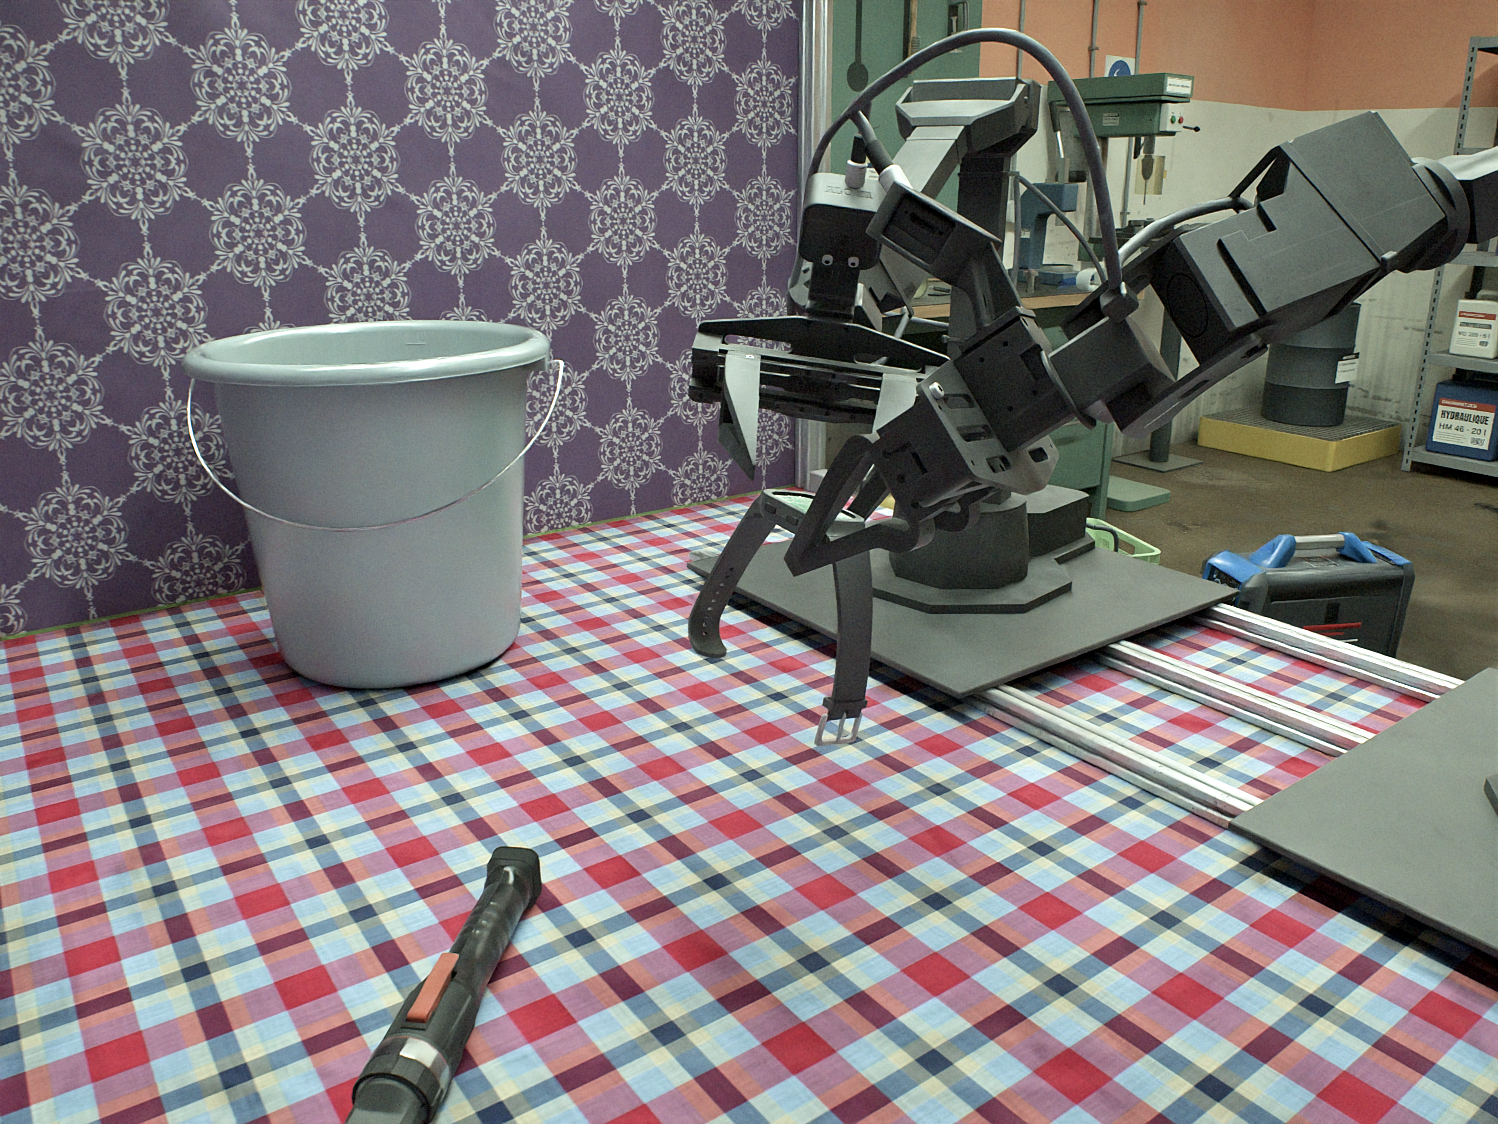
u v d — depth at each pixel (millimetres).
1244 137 5236
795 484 1515
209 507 1084
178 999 556
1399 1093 494
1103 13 4451
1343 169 435
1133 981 572
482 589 915
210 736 830
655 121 1257
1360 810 678
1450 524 4213
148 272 998
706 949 600
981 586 1031
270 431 818
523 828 714
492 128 1151
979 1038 535
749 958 593
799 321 651
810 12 1312
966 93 910
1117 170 4746
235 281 1044
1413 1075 504
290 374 776
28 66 902
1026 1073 513
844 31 3707
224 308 1045
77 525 1017
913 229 472
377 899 640
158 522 1059
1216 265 425
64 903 630
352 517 838
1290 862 672
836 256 641
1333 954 589
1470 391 4760
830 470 482
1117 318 445
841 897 644
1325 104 5385
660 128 1263
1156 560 3301
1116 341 450
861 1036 537
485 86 1135
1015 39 414
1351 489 4703
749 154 1341
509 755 805
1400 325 5312
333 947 599
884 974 580
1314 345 5103
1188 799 728
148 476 1043
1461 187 429
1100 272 1076
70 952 589
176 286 1015
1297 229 426
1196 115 4975
